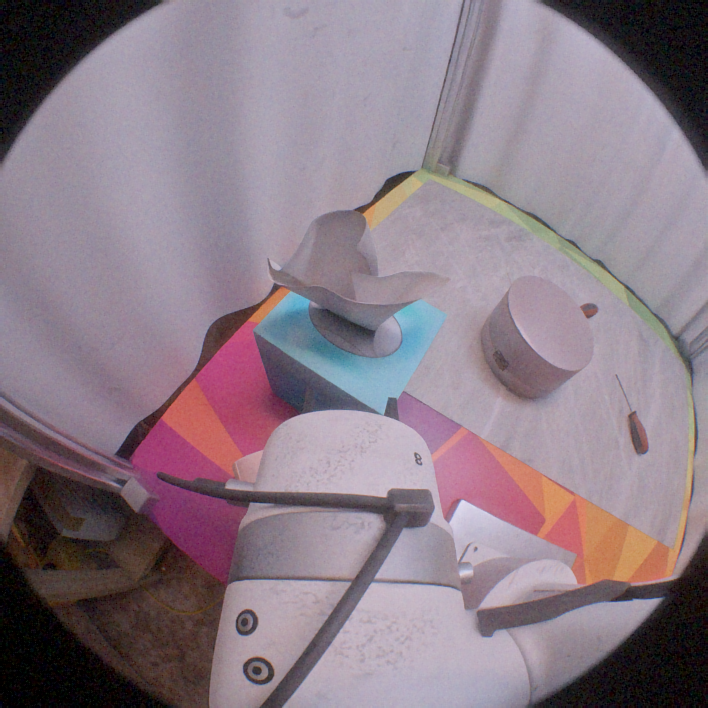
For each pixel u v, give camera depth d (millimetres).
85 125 89
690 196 271
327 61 221
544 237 564
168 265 242
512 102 435
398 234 488
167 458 283
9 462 144
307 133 288
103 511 523
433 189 584
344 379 217
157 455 283
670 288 446
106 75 76
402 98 397
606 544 261
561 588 137
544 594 142
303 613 52
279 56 180
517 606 63
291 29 162
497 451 326
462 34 325
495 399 358
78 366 189
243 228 290
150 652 504
